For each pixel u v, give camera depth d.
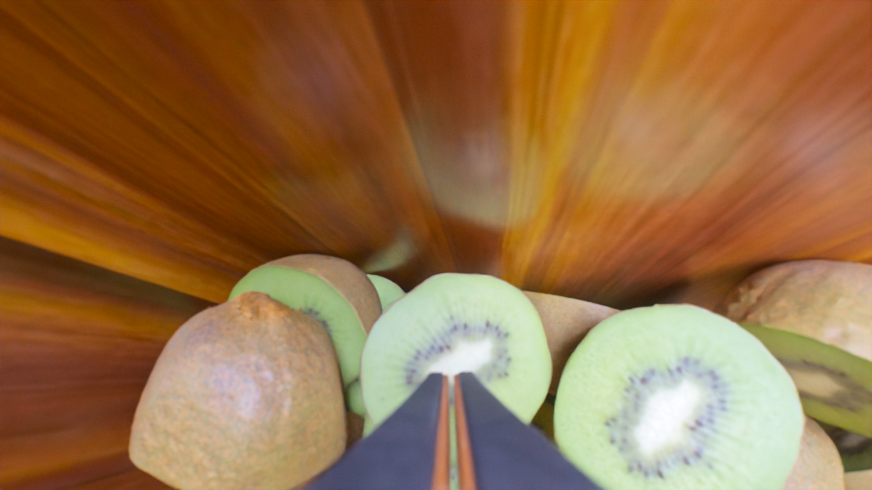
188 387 0.084
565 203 0.090
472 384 0.076
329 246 0.138
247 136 0.077
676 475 0.096
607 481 0.102
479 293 0.119
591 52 0.050
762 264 0.114
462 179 0.084
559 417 0.110
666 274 0.131
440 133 0.070
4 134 0.080
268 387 0.086
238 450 0.081
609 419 0.104
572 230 0.104
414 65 0.055
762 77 0.051
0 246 0.081
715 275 0.128
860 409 0.097
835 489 0.109
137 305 0.111
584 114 0.061
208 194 0.105
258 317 0.098
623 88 0.056
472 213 0.100
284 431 0.086
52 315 0.091
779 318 0.091
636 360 0.104
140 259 0.112
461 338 0.114
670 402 0.099
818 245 0.098
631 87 0.055
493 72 0.055
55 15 0.053
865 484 0.109
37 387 0.088
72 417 0.096
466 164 0.079
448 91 0.060
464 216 0.103
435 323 0.114
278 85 0.062
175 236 0.123
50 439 0.091
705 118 0.060
